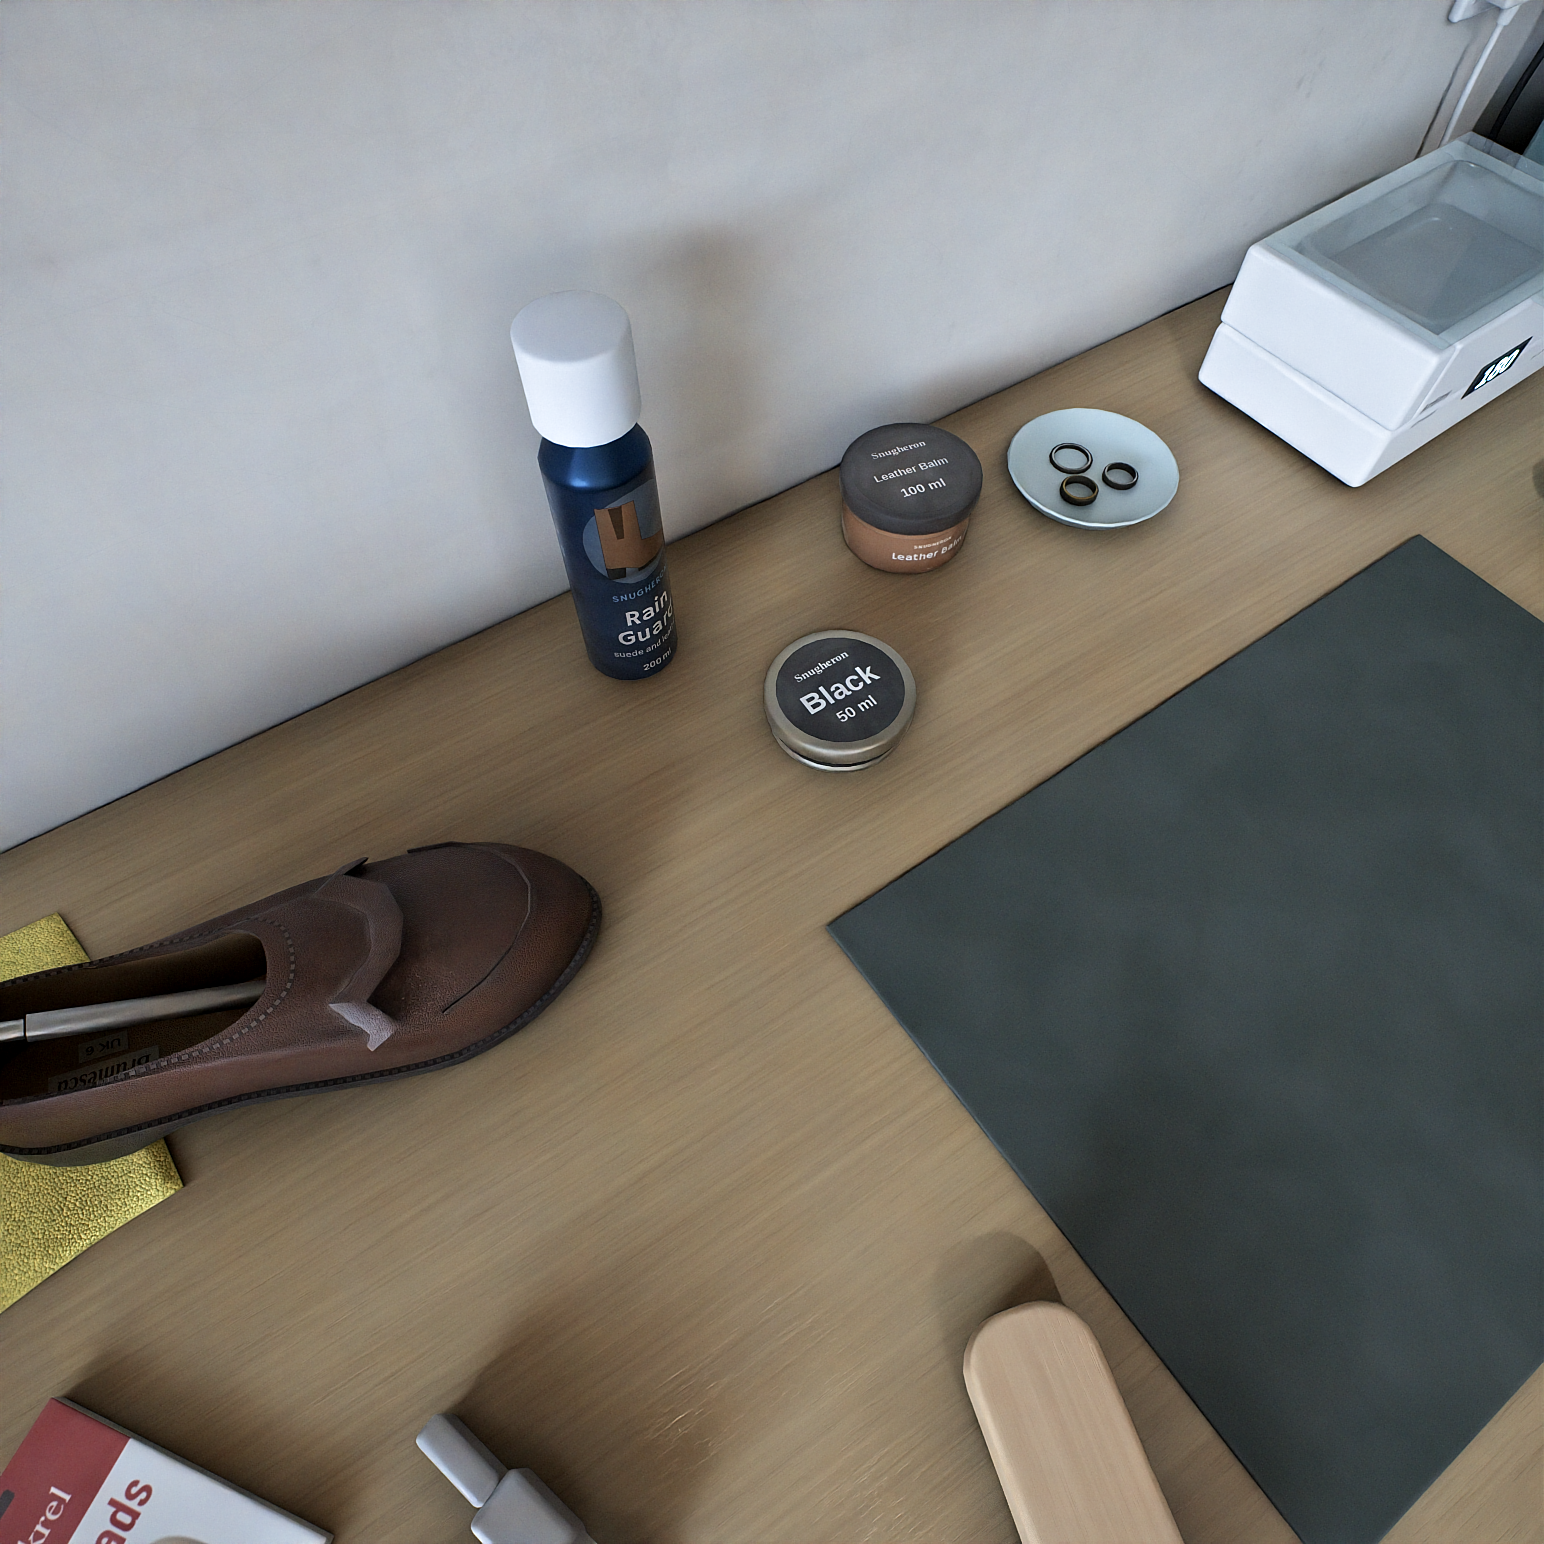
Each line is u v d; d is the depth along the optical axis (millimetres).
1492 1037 451
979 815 513
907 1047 453
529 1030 457
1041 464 636
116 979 417
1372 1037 451
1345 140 694
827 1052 451
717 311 507
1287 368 616
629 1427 379
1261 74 600
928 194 527
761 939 479
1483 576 594
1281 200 704
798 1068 448
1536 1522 364
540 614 581
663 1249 411
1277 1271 403
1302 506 624
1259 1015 457
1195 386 681
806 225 499
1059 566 599
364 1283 404
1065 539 610
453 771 527
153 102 324
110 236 344
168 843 506
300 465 444
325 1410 382
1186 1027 454
